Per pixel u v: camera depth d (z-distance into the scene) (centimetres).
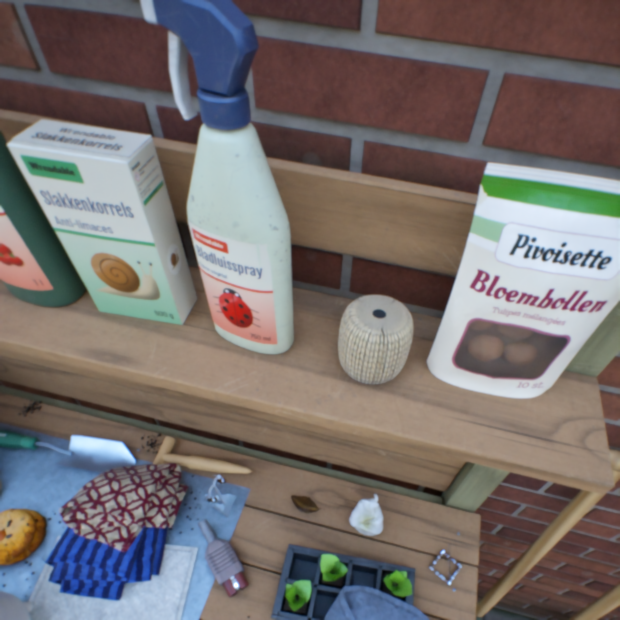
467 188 39.4
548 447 39.9
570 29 29.3
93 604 66.6
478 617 110.4
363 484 84.4
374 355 38.5
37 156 33.1
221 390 41.7
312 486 81.1
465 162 37.7
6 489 77.1
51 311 46.9
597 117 32.8
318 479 82.0
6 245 40.4
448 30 30.9
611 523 83.2
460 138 36.1
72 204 36.1
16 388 102.1
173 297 43.4
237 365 43.7
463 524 78.3
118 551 65.6
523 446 39.8
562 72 31.4
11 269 43.0
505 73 32.2
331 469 86.2
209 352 44.6
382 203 38.7
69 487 78.0
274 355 44.8
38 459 81.0
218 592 69.0
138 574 66.4
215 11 23.3
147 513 68.2
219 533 74.6
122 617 65.7
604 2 27.8
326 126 38.4
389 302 39.9
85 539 66.1
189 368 43.1
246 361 44.1
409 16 30.8
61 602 66.5
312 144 39.6
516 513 90.6
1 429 84.4
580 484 38.9
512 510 89.0
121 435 85.2
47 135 33.8
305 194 39.8
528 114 33.7
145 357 43.7
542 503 83.6
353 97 35.6
